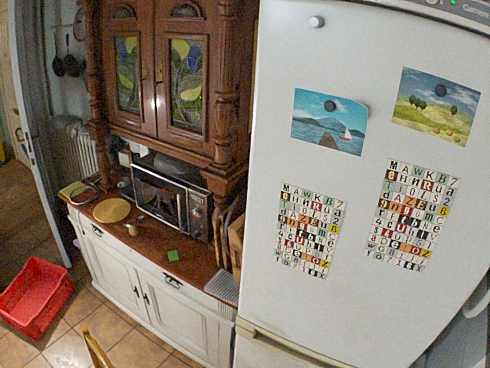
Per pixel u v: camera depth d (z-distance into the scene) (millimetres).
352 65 504
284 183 682
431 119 461
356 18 463
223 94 1018
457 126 438
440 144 468
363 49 481
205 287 1160
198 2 1005
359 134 548
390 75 474
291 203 693
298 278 778
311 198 660
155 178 1394
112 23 1270
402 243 579
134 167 1453
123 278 1708
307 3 497
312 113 583
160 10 1103
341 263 685
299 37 533
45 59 2311
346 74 517
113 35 1291
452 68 407
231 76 1009
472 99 405
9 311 1759
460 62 394
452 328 983
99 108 1496
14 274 2102
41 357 1524
